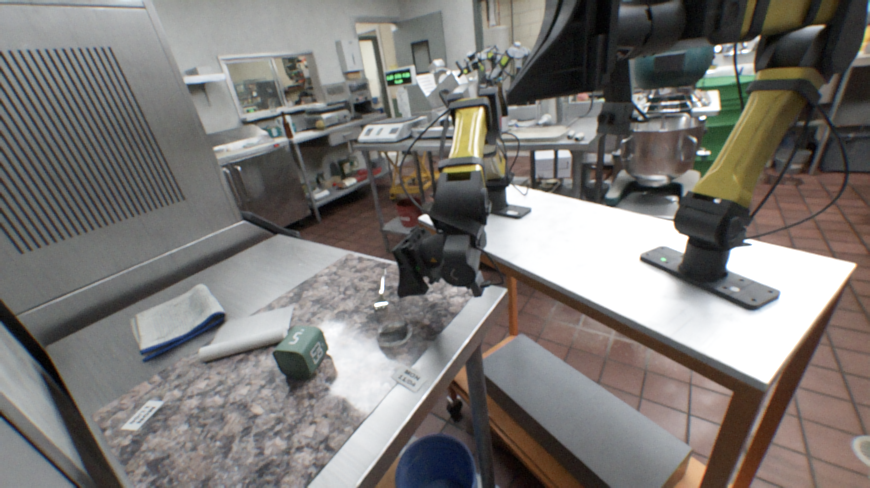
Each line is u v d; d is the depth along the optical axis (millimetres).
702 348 477
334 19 4312
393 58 5604
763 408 1286
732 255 657
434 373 535
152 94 896
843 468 1084
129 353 696
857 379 1332
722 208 518
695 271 593
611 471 882
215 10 3264
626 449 924
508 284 1395
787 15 423
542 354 1258
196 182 1008
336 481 411
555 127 1883
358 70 4661
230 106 3497
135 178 894
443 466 1020
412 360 564
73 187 805
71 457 506
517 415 1122
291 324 701
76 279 833
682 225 570
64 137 781
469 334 601
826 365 1403
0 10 685
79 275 836
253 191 3111
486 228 923
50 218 782
